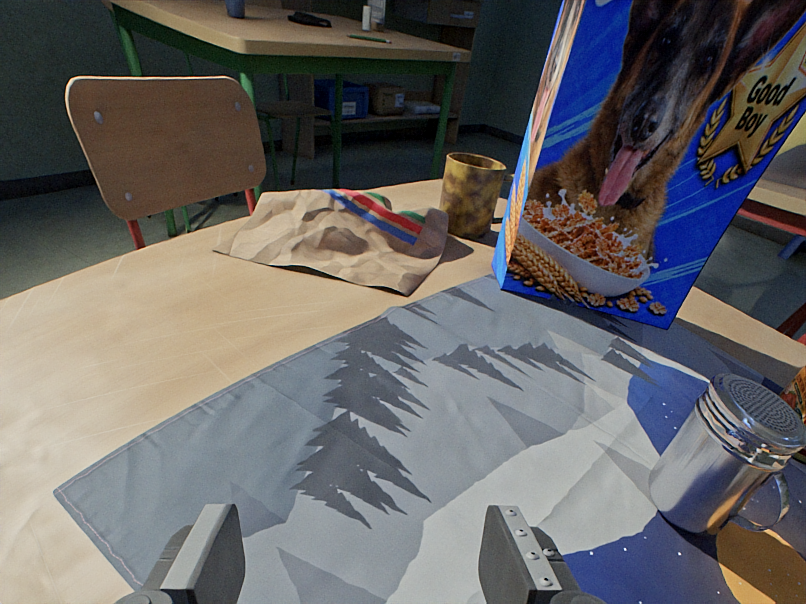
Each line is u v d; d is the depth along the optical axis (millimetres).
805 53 297
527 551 99
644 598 270
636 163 342
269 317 386
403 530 276
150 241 1867
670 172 346
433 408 336
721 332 509
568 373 386
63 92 1988
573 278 439
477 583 262
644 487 321
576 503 303
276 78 2563
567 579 98
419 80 3245
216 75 2347
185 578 89
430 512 285
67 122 2052
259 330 374
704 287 2347
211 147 666
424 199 625
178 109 608
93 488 272
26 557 245
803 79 306
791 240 2908
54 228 1917
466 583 262
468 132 3952
